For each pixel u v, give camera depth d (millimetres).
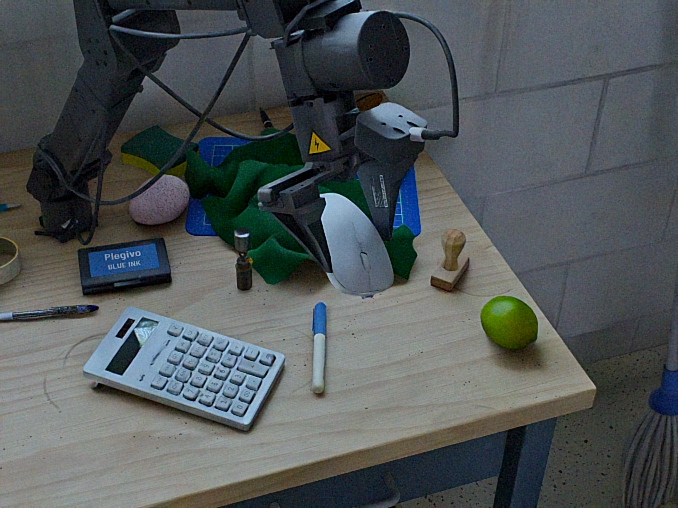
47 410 1129
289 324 1239
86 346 1203
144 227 1368
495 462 1255
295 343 1216
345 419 1131
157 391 1128
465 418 1137
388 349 1212
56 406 1133
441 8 1596
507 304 1193
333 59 859
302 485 1156
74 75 1460
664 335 2306
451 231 1270
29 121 1479
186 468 1076
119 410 1132
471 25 1633
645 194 2005
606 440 2241
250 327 1233
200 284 1288
